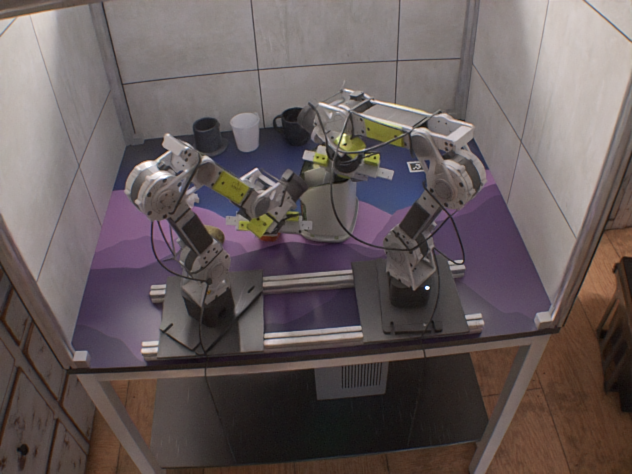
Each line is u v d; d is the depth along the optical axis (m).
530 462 1.837
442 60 1.681
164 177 0.909
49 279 1.133
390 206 1.506
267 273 1.350
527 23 1.221
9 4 0.627
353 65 1.675
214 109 1.743
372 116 0.992
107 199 1.558
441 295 1.232
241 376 1.886
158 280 1.345
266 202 1.119
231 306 1.206
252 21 1.553
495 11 1.409
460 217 1.466
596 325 2.244
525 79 1.278
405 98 1.767
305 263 1.369
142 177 0.913
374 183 1.579
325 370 1.692
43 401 1.603
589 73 0.974
